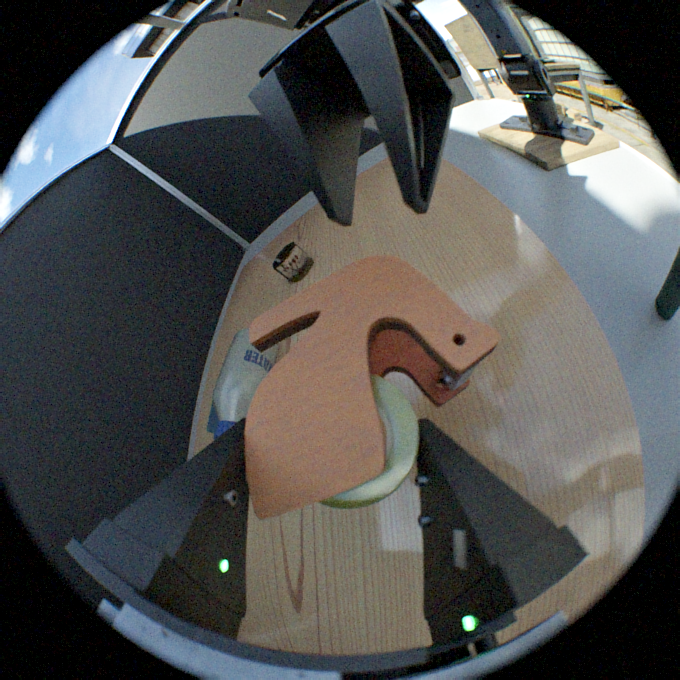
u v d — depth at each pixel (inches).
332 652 2.85
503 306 6.91
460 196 10.50
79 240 12.63
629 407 2.57
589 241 4.95
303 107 2.92
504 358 6.23
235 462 2.93
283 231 26.53
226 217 31.47
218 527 2.01
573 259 5.41
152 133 16.64
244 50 10.59
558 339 5.13
